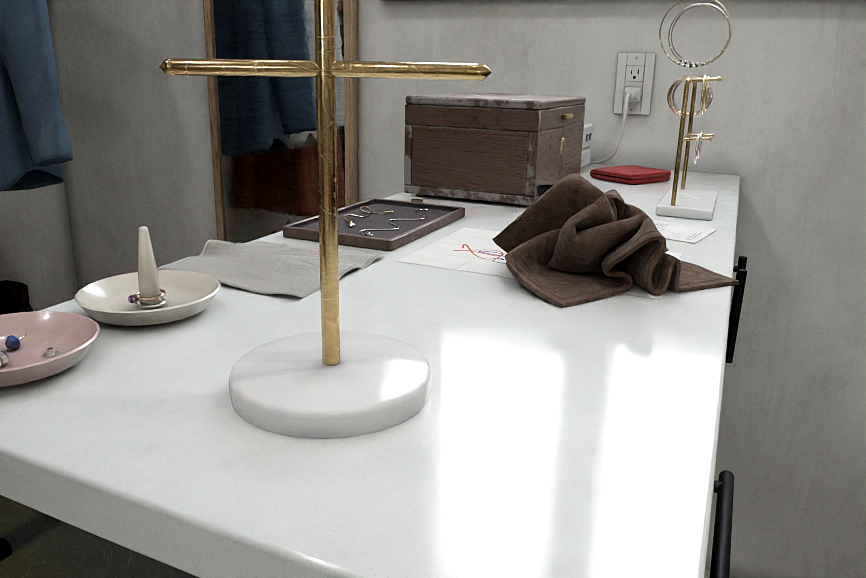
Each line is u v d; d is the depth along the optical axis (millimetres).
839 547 1391
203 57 1726
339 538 259
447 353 434
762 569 1472
